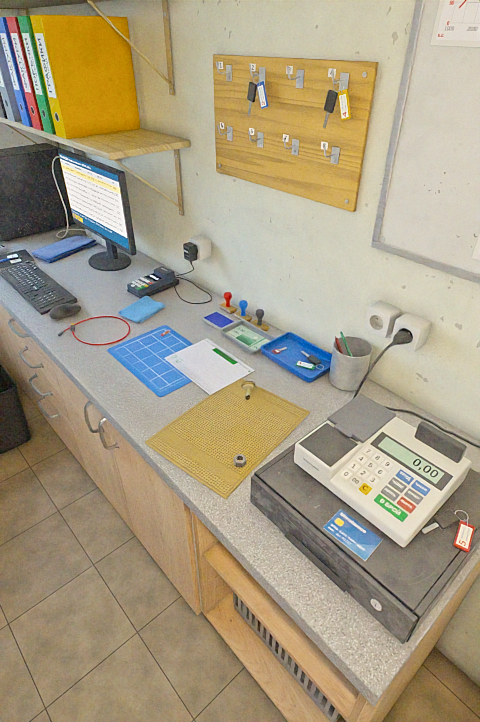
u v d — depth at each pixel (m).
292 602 0.763
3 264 1.844
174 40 1.306
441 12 0.771
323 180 1.093
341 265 1.173
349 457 0.832
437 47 0.797
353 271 1.151
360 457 0.837
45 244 2.054
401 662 0.691
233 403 1.169
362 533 0.763
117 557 1.786
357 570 0.715
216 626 1.423
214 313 1.531
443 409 1.112
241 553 0.836
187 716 1.371
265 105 1.106
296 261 1.291
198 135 1.393
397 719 1.364
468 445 1.053
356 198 1.050
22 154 1.955
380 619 0.717
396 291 1.078
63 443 2.282
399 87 0.886
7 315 1.875
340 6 0.910
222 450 1.038
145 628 1.573
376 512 0.761
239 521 0.890
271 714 1.375
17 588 1.687
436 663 1.485
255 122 1.181
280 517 0.837
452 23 0.765
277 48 1.059
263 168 1.225
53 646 1.527
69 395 1.589
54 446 2.265
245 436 1.074
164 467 1.001
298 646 1.060
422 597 0.677
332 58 0.966
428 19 0.790
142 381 1.244
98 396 1.196
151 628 1.573
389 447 0.846
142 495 1.375
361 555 0.731
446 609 0.843
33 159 1.993
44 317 1.528
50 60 1.315
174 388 1.219
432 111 0.845
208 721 1.361
